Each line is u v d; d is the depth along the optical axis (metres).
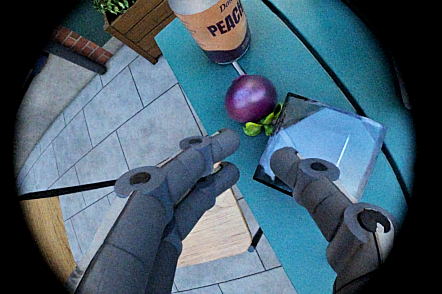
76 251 1.425
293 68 0.209
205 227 0.521
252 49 0.227
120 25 0.822
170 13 0.888
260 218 0.215
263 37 0.222
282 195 0.208
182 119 1.086
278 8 0.217
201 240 0.524
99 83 1.377
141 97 1.206
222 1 0.138
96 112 1.369
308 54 0.203
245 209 0.932
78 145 1.437
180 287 1.046
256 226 0.908
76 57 1.094
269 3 0.225
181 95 1.096
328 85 0.194
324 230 0.060
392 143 0.168
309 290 0.190
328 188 0.066
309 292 0.190
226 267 0.952
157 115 1.152
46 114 1.476
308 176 0.074
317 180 0.072
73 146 1.464
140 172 0.062
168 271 0.058
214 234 0.510
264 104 0.171
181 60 0.264
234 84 0.180
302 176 0.078
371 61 0.177
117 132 1.271
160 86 1.154
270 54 0.219
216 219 0.510
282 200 0.207
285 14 0.213
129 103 1.243
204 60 0.250
